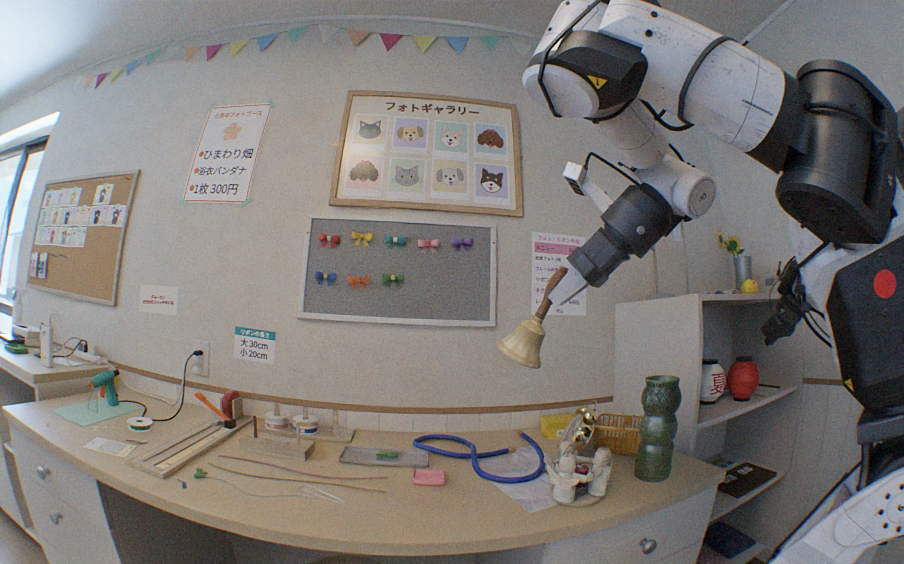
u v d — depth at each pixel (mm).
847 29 395
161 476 391
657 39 186
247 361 912
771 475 680
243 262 963
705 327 1129
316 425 829
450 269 1037
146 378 834
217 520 349
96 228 876
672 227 431
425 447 762
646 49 195
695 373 680
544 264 1088
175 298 905
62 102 922
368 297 990
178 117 1011
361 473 624
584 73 231
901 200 110
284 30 1136
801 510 536
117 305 858
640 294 1121
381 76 1141
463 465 702
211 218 970
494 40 1233
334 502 486
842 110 123
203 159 996
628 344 995
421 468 678
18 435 271
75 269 830
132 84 1003
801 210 191
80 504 289
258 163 1024
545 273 1083
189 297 915
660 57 192
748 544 644
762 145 183
